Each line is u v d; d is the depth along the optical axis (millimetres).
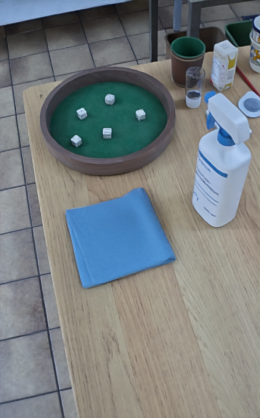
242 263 779
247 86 1017
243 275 767
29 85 2141
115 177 891
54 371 1414
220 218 792
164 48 2249
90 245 799
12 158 1897
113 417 651
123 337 718
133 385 676
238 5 2440
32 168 1863
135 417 650
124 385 676
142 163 888
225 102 644
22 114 2036
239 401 655
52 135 947
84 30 2362
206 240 807
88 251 792
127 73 1006
